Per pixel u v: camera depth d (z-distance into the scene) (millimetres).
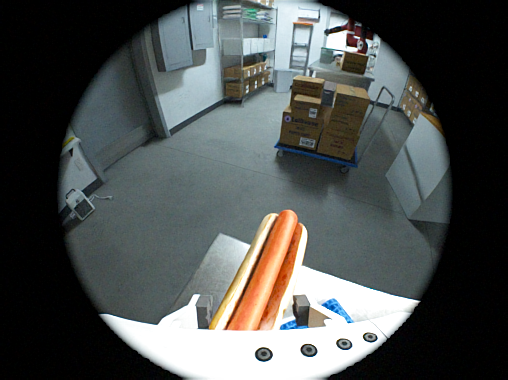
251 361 65
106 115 1675
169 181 1737
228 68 2953
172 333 78
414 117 2689
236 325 109
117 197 1566
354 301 260
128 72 1721
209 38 2259
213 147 2210
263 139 2379
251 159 2033
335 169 1925
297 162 2005
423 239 1274
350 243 1273
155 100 1992
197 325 115
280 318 118
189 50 2030
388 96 3529
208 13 2021
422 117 1295
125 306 923
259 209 1498
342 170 1844
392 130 2801
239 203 1544
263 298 122
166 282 1053
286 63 3975
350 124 1558
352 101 1434
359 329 78
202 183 1723
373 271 1113
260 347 72
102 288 978
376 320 83
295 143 1921
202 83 2676
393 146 2380
